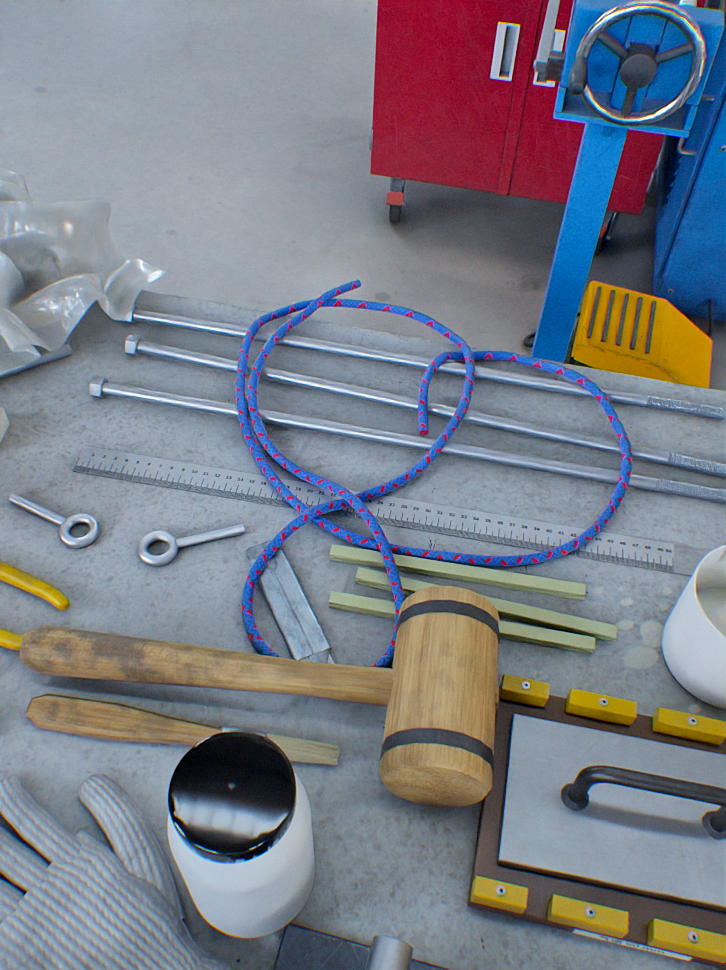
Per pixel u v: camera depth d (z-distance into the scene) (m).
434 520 0.754
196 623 0.689
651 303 1.973
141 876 0.562
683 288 2.098
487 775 0.568
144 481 0.771
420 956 0.551
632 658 0.682
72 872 0.561
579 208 1.215
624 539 0.748
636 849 0.575
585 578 0.725
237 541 0.737
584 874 0.565
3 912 0.547
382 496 0.768
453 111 2.065
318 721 0.643
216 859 0.450
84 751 0.624
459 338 0.873
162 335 0.885
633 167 2.072
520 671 0.672
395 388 0.850
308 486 0.773
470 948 0.555
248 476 0.777
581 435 0.803
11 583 0.697
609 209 2.165
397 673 0.613
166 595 0.703
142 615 0.691
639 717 0.639
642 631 0.696
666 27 0.872
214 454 0.793
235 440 0.804
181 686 0.656
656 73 0.906
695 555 0.741
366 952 0.546
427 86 2.034
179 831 0.451
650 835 0.581
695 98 0.916
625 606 0.710
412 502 0.765
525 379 0.846
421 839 0.594
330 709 0.649
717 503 0.776
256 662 0.624
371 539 0.731
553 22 0.981
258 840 0.447
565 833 0.580
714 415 0.830
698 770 0.608
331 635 0.686
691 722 0.621
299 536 0.741
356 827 0.598
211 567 0.720
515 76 1.974
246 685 0.626
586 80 0.859
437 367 0.841
